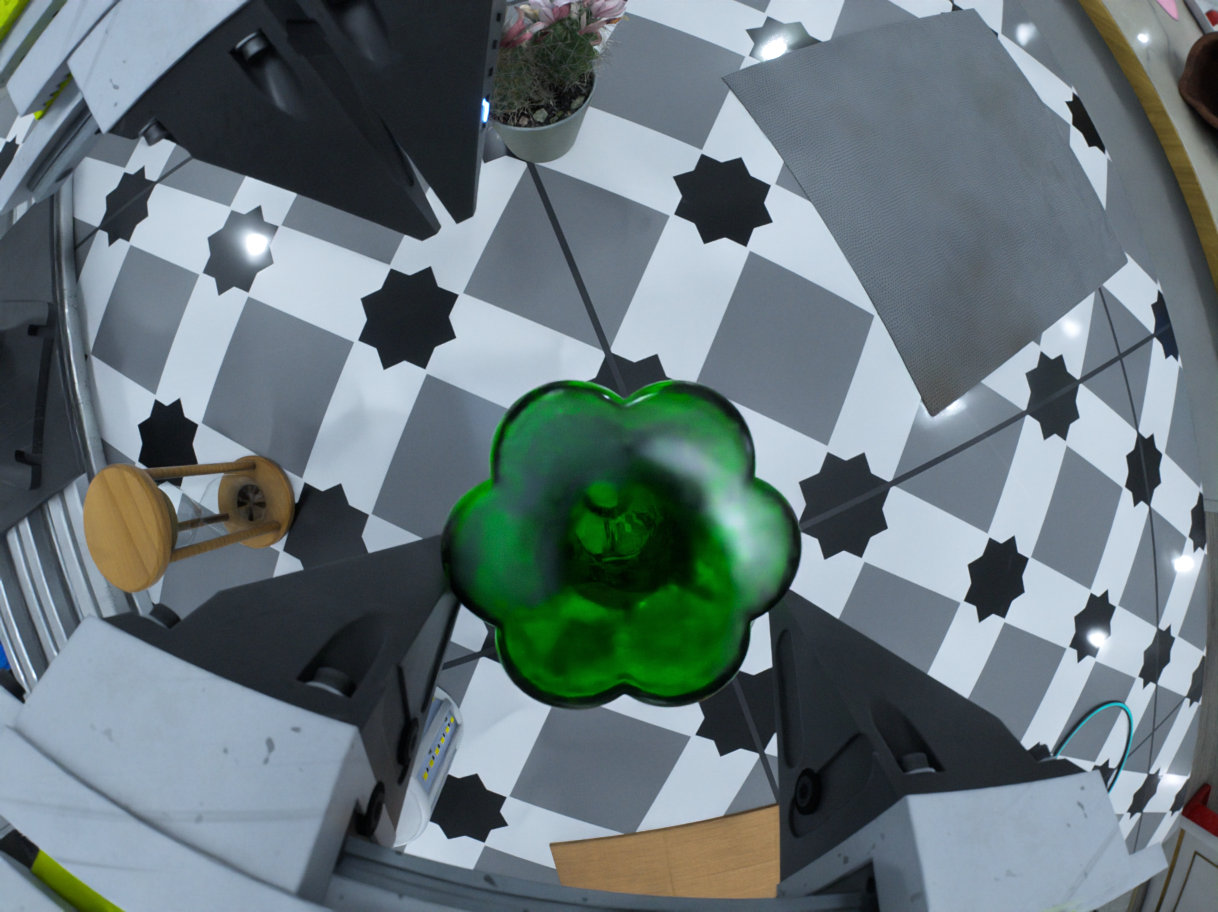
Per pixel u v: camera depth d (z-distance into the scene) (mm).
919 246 313
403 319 305
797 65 308
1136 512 326
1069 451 321
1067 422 321
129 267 296
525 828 313
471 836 312
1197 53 228
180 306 299
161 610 59
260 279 301
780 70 308
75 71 56
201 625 61
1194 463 329
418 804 217
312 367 303
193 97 71
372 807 58
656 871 313
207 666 54
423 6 72
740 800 317
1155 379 325
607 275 308
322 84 79
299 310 302
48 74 53
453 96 89
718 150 309
